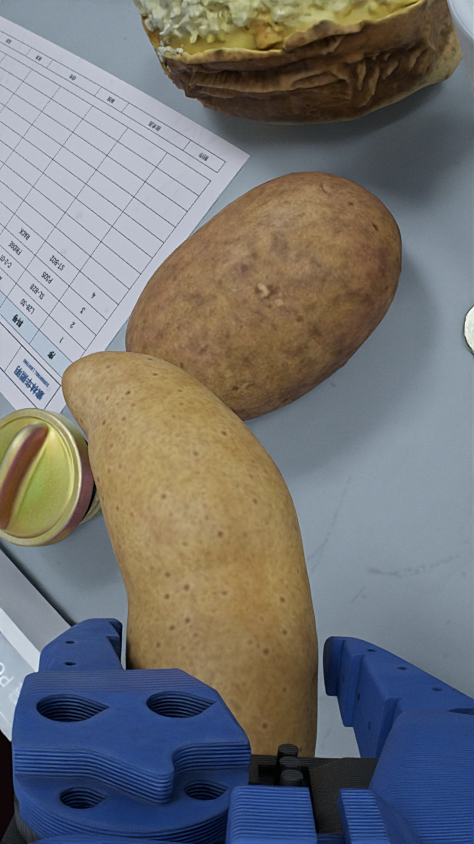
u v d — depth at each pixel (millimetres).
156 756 53
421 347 245
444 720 63
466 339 236
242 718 110
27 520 257
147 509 121
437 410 240
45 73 336
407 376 246
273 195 212
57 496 253
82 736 55
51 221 320
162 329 216
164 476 122
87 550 292
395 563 240
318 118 243
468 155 245
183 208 291
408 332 248
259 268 205
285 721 112
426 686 104
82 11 333
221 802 52
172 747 55
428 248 248
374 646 125
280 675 114
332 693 130
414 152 253
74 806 52
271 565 122
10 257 328
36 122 334
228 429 130
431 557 235
